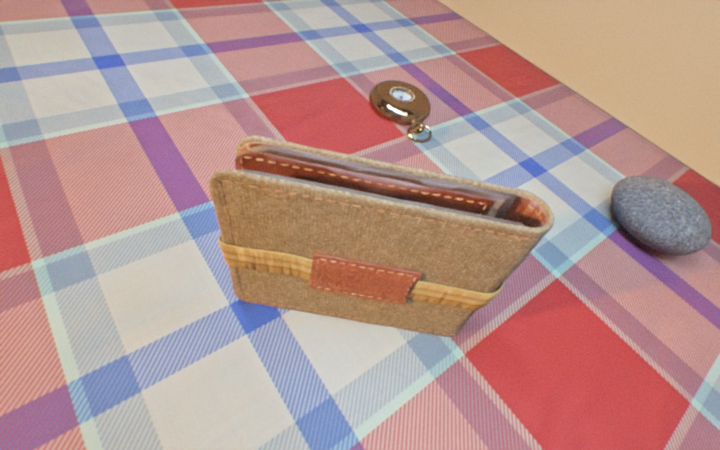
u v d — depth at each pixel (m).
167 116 0.250
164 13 0.332
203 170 0.226
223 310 0.174
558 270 0.231
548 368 0.188
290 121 0.271
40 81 0.247
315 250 0.137
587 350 0.199
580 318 0.211
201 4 0.356
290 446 0.146
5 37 0.268
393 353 0.177
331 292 0.162
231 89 0.282
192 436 0.142
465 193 0.127
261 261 0.146
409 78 0.345
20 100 0.233
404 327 0.183
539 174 0.290
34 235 0.179
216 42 0.319
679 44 0.315
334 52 0.348
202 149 0.237
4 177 0.196
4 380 0.141
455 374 0.177
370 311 0.173
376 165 0.124
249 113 0.268
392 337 0.182
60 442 0.133
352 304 0.169
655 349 0.208
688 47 0.311
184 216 0.203
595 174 0.305
